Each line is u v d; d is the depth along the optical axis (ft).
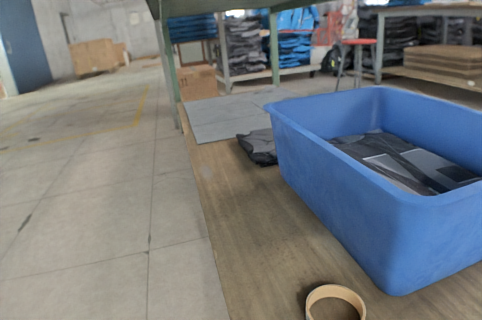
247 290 1.480
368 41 7.044
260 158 2.758
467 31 12.304
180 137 6.121
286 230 1.883
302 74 11.874
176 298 2.333
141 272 2.643
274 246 1.759
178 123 6.651
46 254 2.994
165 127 6.944
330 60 11.487
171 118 7.663
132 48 40.224
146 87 13.510
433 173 1.704
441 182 1.605
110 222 3.459
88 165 5.257
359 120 2.628
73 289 2.503
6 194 4.512
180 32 6.016
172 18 5.545
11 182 4.960
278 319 1.305
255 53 9.996
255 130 3.493
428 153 1.977
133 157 5.359
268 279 1.531
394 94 2.404
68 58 32.653
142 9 38.392
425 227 1.030
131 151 5.671
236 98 5.647
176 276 2.558
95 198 4.058
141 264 2.742
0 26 17.819
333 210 1.655
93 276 2.642
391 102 2.453
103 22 37.815
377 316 1.242
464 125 1.785
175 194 3.912
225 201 2.287
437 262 1.217
